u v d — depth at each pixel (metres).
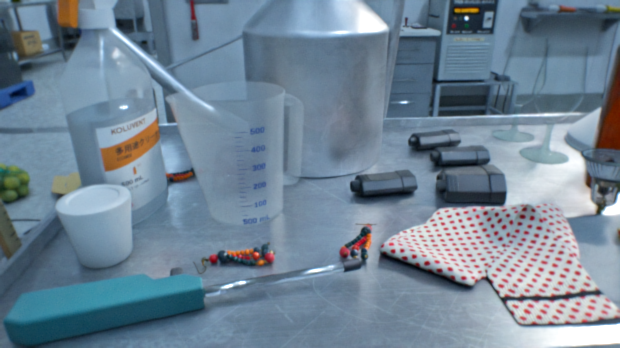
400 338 0.315
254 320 0.332
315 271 0.365
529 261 0.393
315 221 0.470
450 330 0.323
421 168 0.604
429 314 0.338
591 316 0.331
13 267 0.374
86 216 0.362
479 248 0.408
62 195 2.512
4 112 4.110
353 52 0.520
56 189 2.464
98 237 0.375
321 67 0.516
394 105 3.126
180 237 0.440
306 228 0.456
